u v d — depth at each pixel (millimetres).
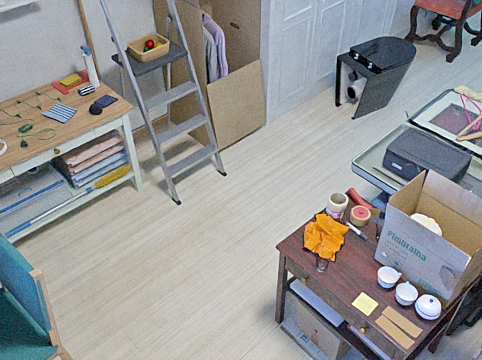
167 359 2601
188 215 3301
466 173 2575
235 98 3573
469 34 4932
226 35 3746
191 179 3544
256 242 3134
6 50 2892
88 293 2887
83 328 2733
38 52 3021
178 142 3837
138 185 3406
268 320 2750
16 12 2824
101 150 3161
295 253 2254
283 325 2684
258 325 2729
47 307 2005
